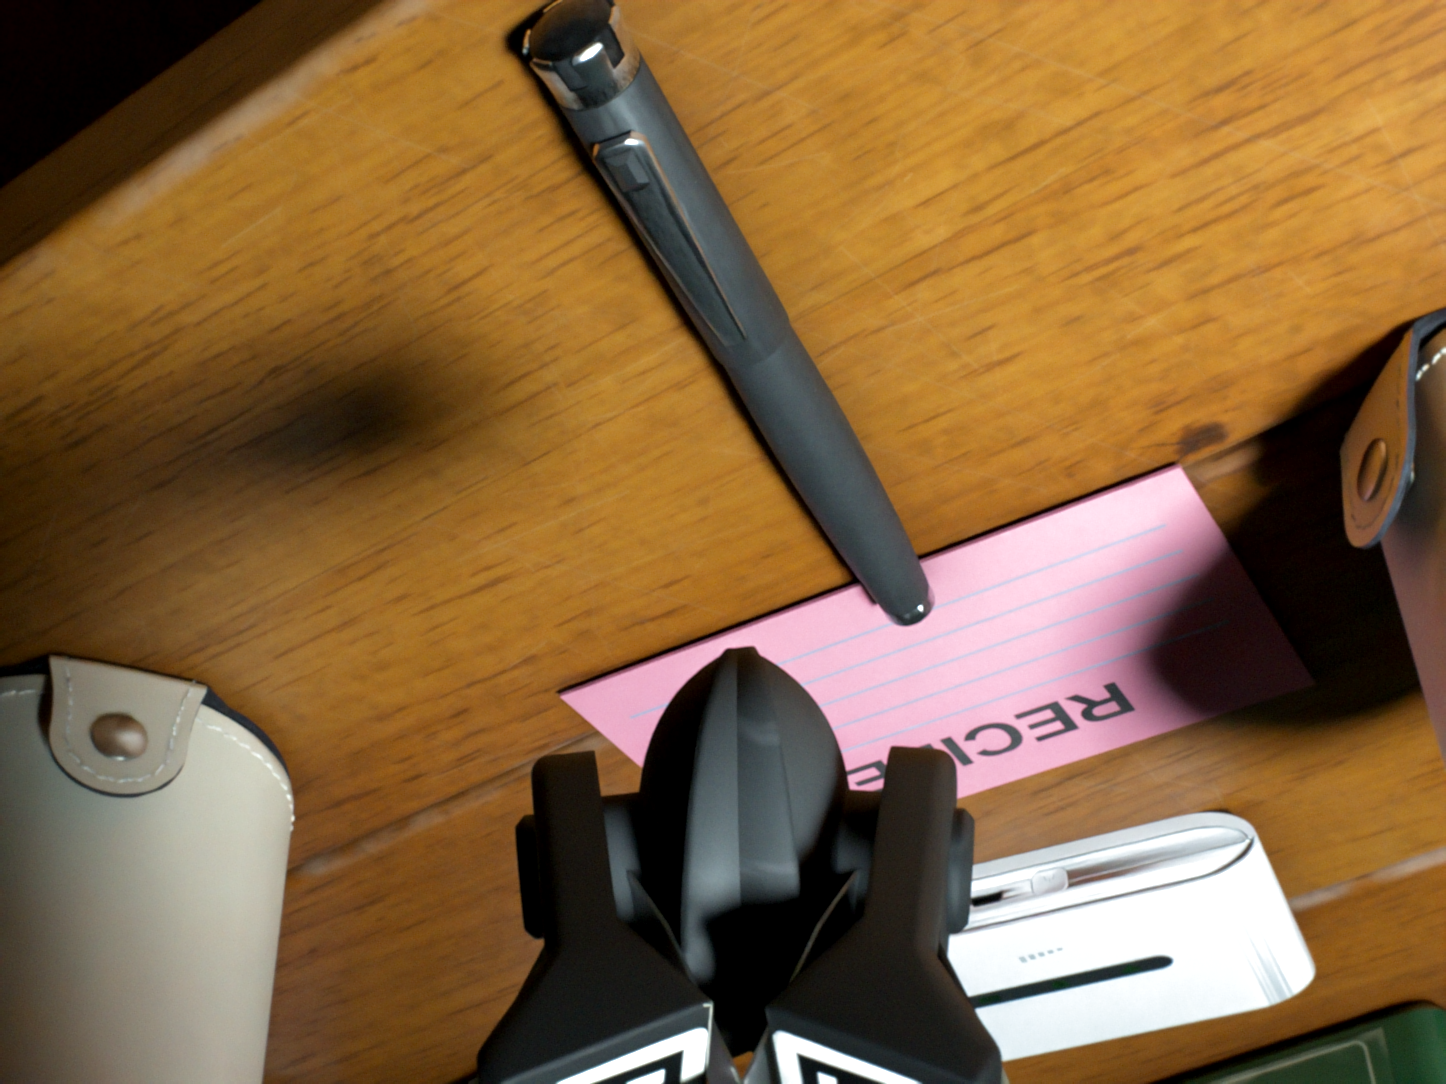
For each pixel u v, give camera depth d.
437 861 0.450
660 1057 0.171
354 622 0.382
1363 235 0.313
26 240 0.313
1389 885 0.472
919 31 0.281
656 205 0.283
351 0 0.285
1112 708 0.407
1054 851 0.452
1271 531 0.369
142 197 0.301
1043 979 0.467
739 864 0.186
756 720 0.191
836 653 0.390
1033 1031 0.488
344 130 0.291
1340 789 0.438
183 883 0.372
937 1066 0.164
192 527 0.359
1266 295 0.323
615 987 0.172
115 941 0.357
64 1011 0.346
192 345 0.324
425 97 0.287
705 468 0.351
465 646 0.388
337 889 0.458
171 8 0.977
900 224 0.309
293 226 0.305
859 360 0.331
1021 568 0.371
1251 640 0.391
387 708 0.404
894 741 0.414
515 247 0.310
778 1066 0.175
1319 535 0.370
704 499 0.357
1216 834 0.440
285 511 0.356
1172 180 0.303
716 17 0.278
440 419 0.339
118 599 0.374
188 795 0.381
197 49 0.310
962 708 0.406
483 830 0.441
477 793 0.432
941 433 0.346
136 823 0.372
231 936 0.377
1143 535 0.365
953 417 0.343
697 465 0.350
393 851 0.446
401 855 0.448
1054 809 0.441
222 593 0.373
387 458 0.346
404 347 0.326
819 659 0.391
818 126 0.293
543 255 0.311
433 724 0.409
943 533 0.366
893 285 0.318
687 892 0.185
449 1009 0.506
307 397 0.334
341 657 0.390
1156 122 0.295
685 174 0.285
